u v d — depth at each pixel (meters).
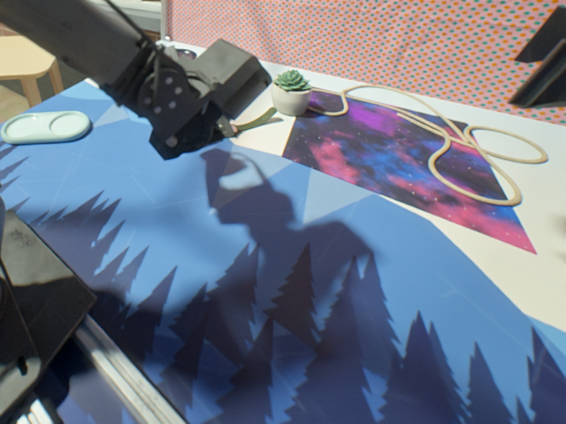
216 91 0.253
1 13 0.188
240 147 0.565
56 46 0.207
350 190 0.462
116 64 0.221
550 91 0.261
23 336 0.277
